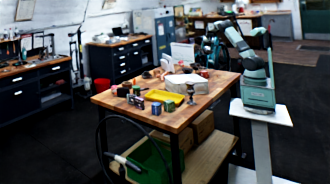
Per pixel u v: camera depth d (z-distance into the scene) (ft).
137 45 16.316
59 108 12.456
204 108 5.877
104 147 6.743
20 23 12.889
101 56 15.168
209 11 31.019
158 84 7.488
